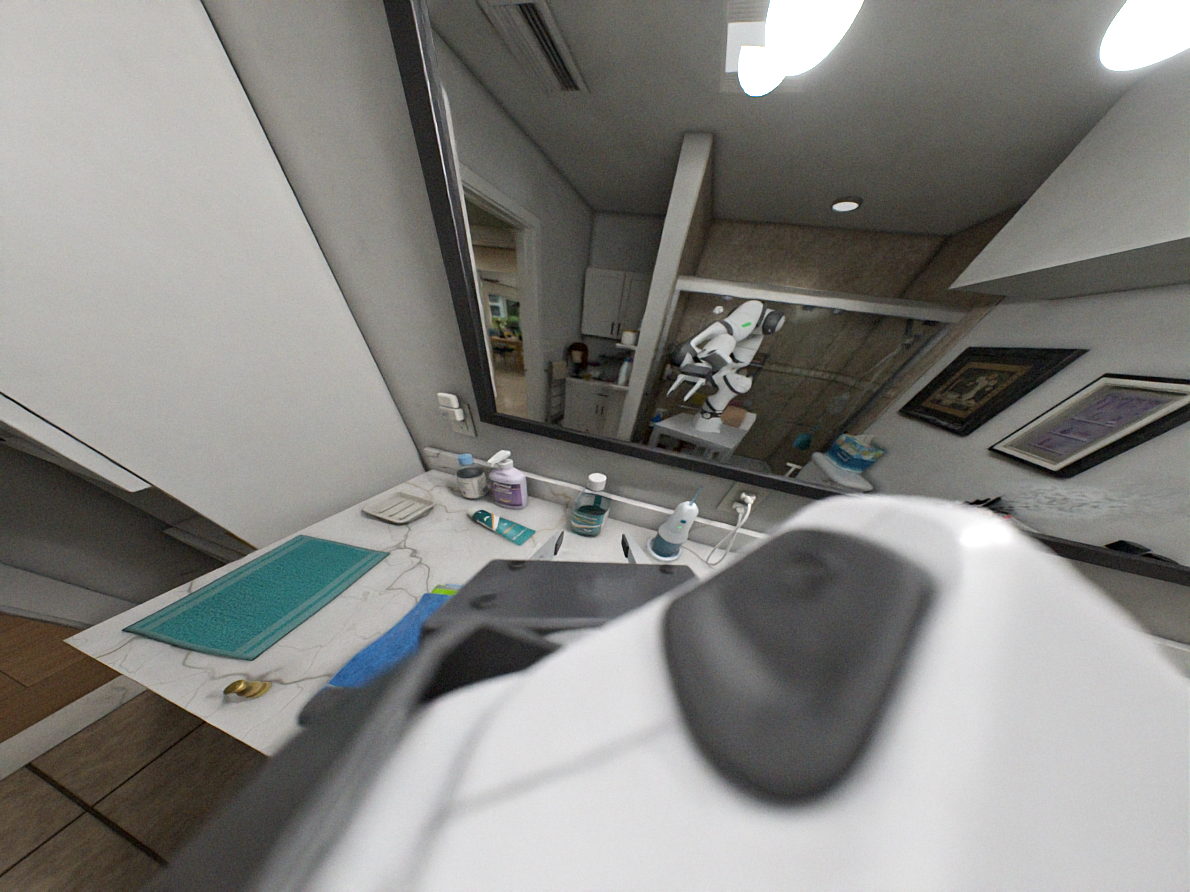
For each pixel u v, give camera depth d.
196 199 0.326
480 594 0.072
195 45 0.293
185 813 0.613
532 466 0.658
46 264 0.268
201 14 0.290
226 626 0.360
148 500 0.644
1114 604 0.454
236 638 0.350
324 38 0.281
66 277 0.278
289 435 0.488
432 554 0.511
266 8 0.279
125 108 0.274
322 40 0.283
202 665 0.325
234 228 0.357
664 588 0.083
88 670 0.799
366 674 0.322
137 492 0.626
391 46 0.272
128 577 0.678
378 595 0.428
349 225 0.401
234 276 0.371
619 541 0.609
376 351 0.554
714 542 0.619
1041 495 0.361
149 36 0.272
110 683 0.780
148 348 0.333
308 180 0.376
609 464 0.577
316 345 0.476
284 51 0.297
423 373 0.557
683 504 0.486
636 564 0.101
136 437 0.349
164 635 0.343
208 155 0.322
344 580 0.438
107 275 0.296
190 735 0.715
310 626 0.377
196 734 0.718
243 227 0.363
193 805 0.623
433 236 0.378
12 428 0.288
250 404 0.430
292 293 0.426
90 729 0.702
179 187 0.314
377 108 0.306
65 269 0.276
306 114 0.328
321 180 0.371
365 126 0.319
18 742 0.667
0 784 0.614
